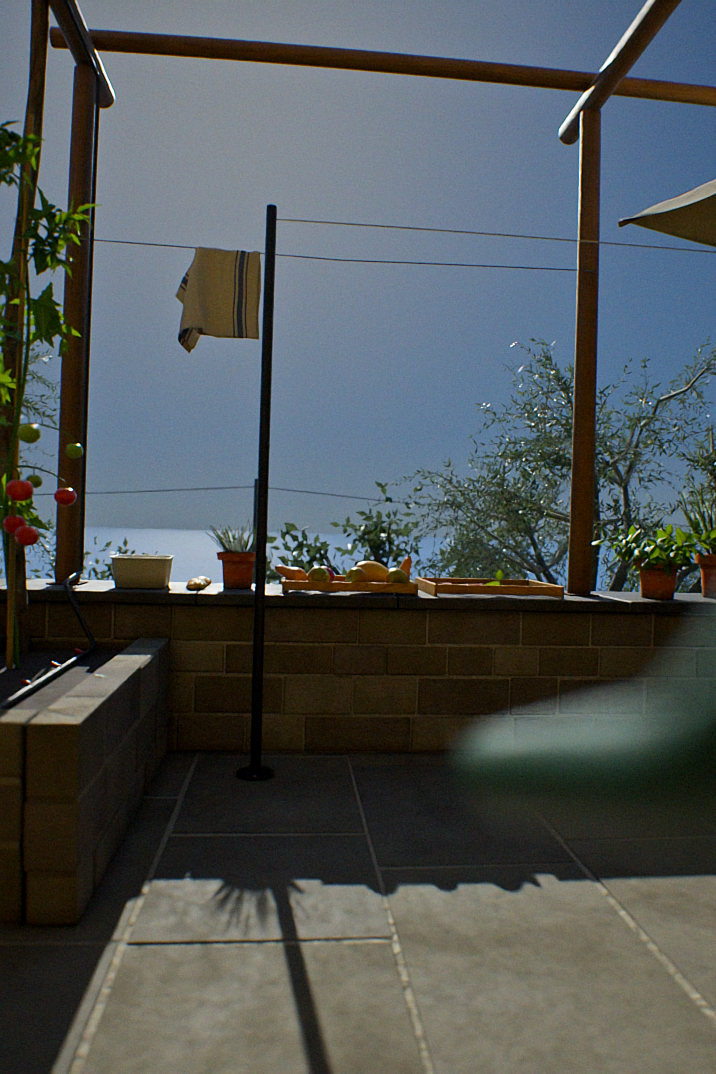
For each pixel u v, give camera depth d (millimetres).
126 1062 1047
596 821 133
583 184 2846
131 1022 1136
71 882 1401
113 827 1680
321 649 2566
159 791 2148
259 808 2046
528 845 1850
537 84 2841
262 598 2308
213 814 1990
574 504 2857
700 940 1414
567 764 140
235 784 2232
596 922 1479
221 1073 1033
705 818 103
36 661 2213
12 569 2076
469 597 2638
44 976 1243
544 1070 1057
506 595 2765
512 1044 1113
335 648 2567
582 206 2848
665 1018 1178
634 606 2646
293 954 1343
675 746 102
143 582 2591
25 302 2127
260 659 2309
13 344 2364
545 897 1580
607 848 1837
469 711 2618
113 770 1696
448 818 2014
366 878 1652
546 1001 1221
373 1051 1089
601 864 1745
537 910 1524
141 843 1794
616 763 120
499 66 2798
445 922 1471
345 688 2574
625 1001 1222
